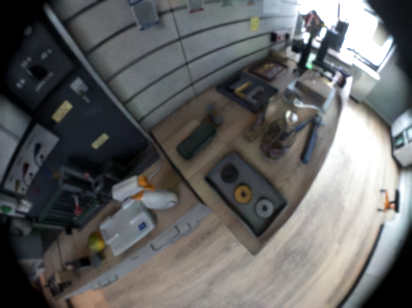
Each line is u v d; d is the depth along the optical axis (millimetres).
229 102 510
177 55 376
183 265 901
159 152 500
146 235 357
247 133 385
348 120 1236
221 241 966
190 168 403
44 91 135
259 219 297
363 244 561
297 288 609
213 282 794
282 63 588
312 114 419
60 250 332
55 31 92
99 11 142
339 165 1022
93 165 375
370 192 763
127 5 172
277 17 475
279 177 341
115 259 320
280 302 581
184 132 474
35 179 206
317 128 368
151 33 270
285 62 625
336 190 922
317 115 386
